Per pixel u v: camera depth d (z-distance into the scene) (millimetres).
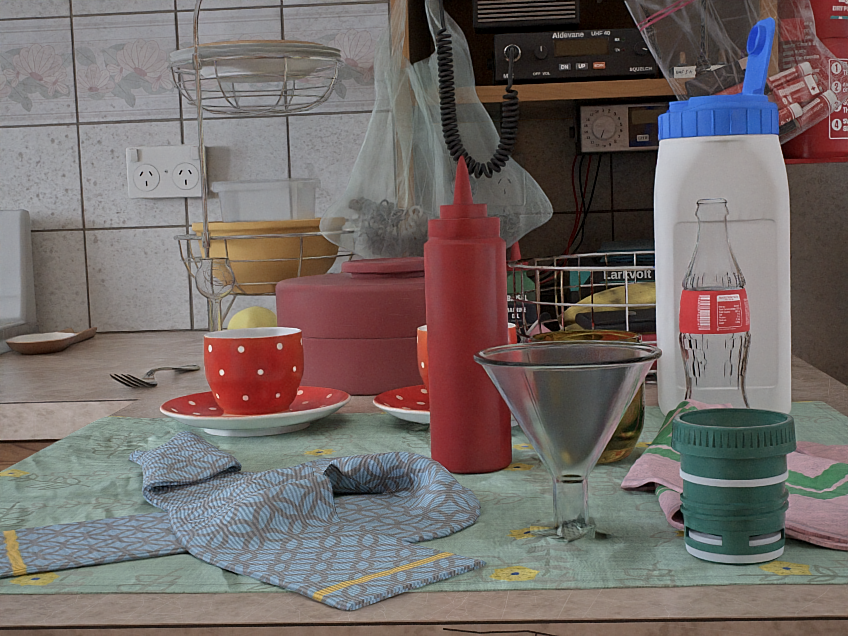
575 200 1685
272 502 695
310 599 598
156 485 805
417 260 1272
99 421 1092
